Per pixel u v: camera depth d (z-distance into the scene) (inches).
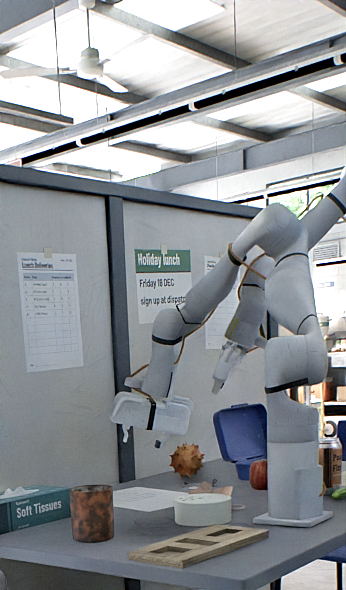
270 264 74.95
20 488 67.32
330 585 141.89
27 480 78.85
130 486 82.58
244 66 343.87
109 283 85.20
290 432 57.74
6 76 243.28
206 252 97.81
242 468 80.42
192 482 82.12
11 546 59.27
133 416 79.01
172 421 79.60
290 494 58.65
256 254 106.32
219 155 495.76
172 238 92.54
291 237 66.94
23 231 75.48
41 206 76.89
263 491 73.94
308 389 324.04
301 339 56.98
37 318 77.80
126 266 86.96
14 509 64.33
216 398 102.38
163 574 49.99
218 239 99.45
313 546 52.59
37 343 78.10
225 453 81.62
